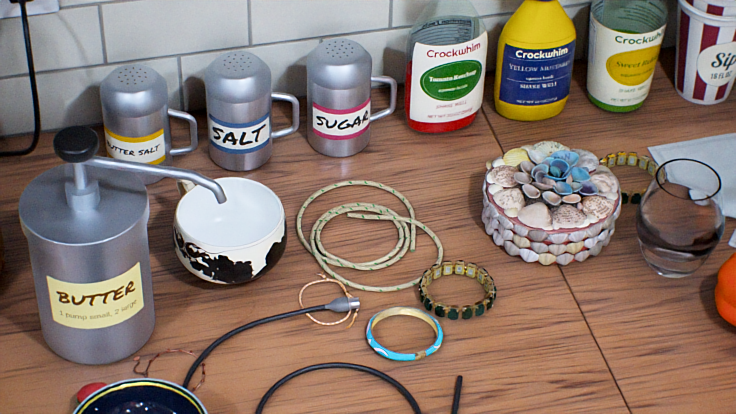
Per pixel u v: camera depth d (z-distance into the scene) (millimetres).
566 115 1742
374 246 1579
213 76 1599
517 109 1718
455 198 1636
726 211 1617
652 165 1661
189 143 1692
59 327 1428
